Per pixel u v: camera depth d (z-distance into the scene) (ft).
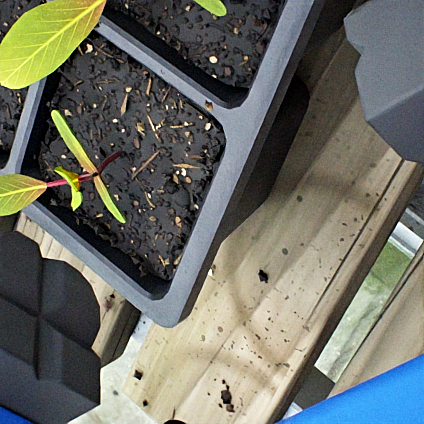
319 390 1.174
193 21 0.809
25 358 0.406
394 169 0.926
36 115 0.913
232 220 0.932
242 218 0.958
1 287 0.420
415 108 0.323
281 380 1.067
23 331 0.412
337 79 0.932
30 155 0.940
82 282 0.457
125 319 1.196
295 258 1.014
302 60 0.946
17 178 0.865
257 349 1.073
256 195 0.956
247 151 0.795
